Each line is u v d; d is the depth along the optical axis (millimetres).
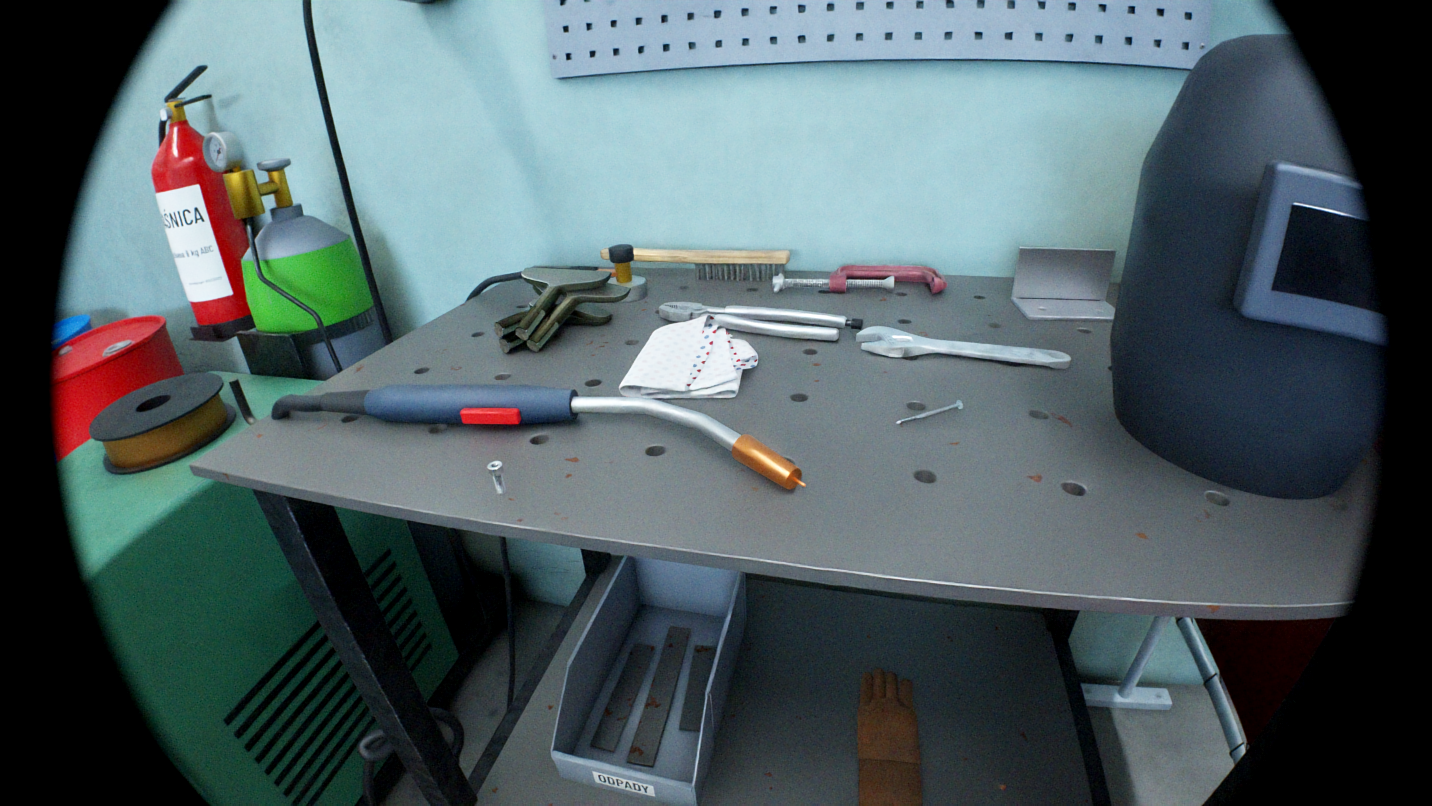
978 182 789
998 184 784
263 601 715
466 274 1049
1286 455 329
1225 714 727
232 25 926
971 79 734
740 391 530
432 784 685
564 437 470
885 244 857
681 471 420
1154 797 893
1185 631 878
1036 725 834
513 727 883
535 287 714
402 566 985
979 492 383
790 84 790
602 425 485
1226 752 934
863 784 772
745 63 777
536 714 898
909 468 412
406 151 966
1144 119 701
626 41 798
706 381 528
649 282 861
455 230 1014
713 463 427
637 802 770
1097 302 696
